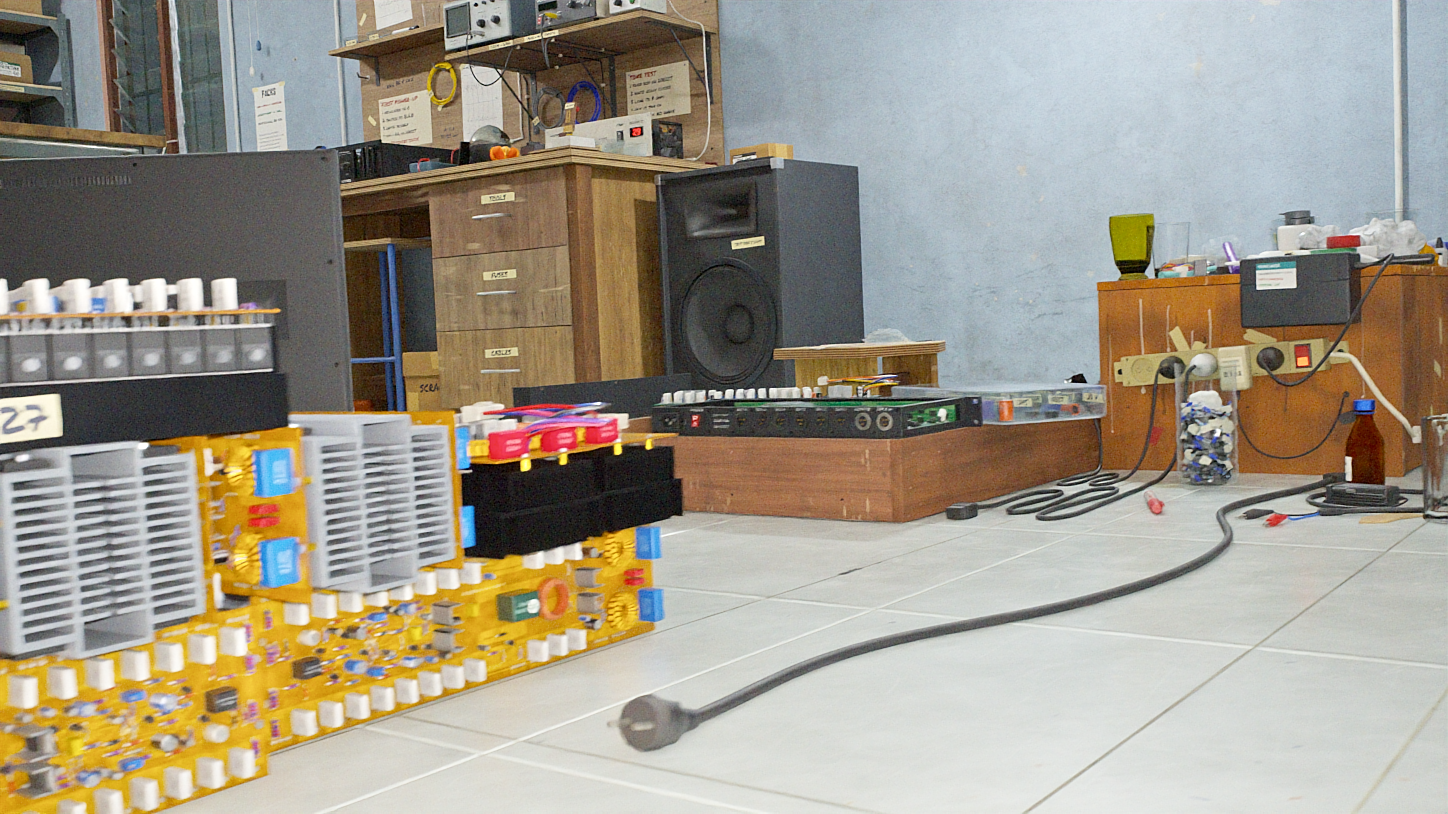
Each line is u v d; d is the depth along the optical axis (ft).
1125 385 7.919
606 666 3.870
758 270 13.404
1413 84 11.129
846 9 14.236
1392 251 7.904
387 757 3.107
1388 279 7.182
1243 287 7.377
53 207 7.338
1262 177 11.887
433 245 14.765
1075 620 4.190
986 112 13.385
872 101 14.135
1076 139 12.861
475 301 14.441
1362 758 2.810
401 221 18.227
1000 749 2.972
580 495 3.668
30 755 2.542
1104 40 12.629
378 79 18.588
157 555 2.636
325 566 2.953
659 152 14.809
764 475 6.776
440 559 3.218
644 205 14.533
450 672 3.567
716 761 2.975
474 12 15.544
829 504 6.559
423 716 3.436
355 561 3.021
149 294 2.717
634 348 14.407
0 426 2.464
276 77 20.044
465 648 3.657
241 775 2.895
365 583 3.044
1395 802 2.555
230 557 3.078
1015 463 7.276
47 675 2.610
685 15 15.413
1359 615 4.089
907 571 5.133
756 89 14.988
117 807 2.655
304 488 2.917
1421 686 3.312
